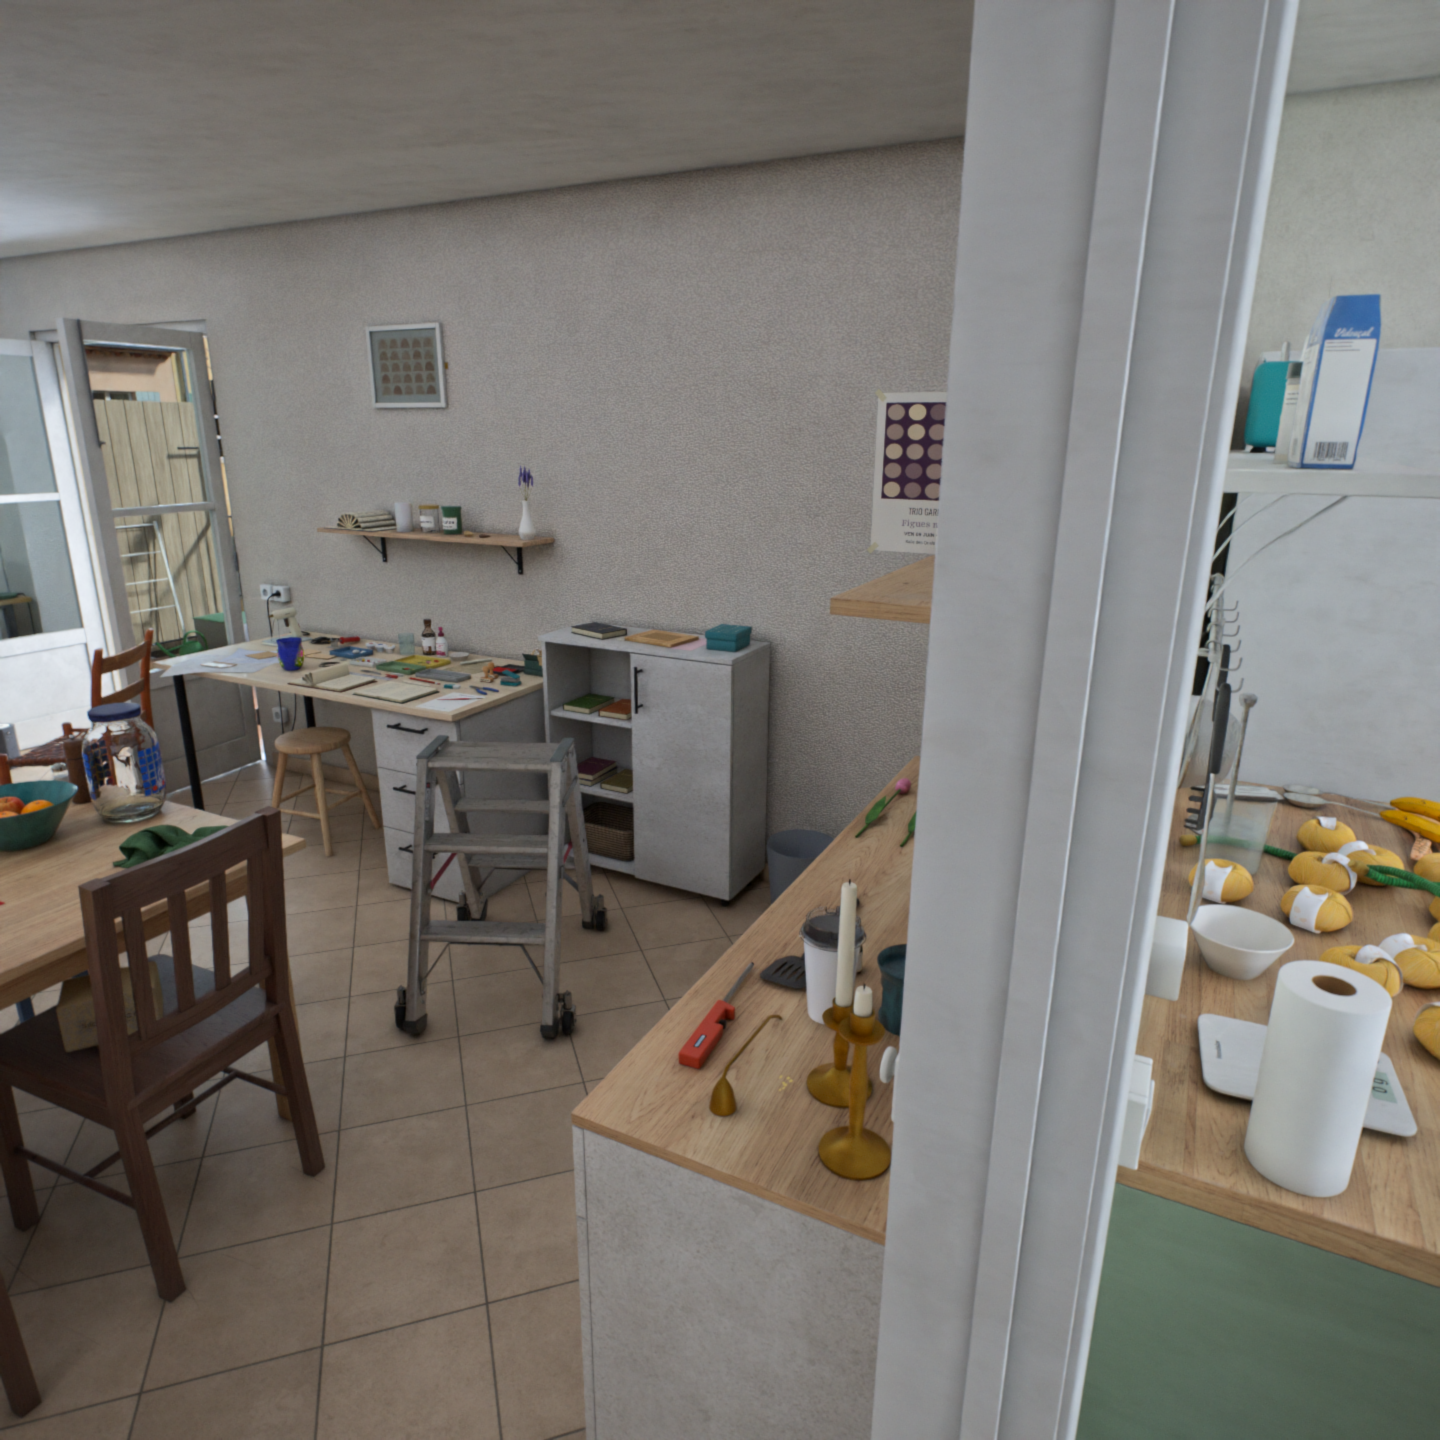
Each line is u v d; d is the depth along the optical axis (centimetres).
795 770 355.4
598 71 228.0
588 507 367.3
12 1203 207.0
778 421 324.0
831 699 341.4
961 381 59.9
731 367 326.7
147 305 450.4
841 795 349.3
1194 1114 113.4
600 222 335.0
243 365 431.8
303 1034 276.6
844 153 292.6
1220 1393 109.1
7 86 240.9
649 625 368.4
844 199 296.0
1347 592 206.0
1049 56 53.4
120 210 379.2
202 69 228.5
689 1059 131.7
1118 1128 69.1
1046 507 59.5
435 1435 166.8
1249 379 260.2
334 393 411.3
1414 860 181.4
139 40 211.5
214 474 455.0
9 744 485.1
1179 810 204.6
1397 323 242.8
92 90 243.3
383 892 361.2
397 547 417.4
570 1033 276.0
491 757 281.8
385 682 365.1
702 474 341.9
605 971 309.7
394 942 326.3
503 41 210.7
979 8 54.3
